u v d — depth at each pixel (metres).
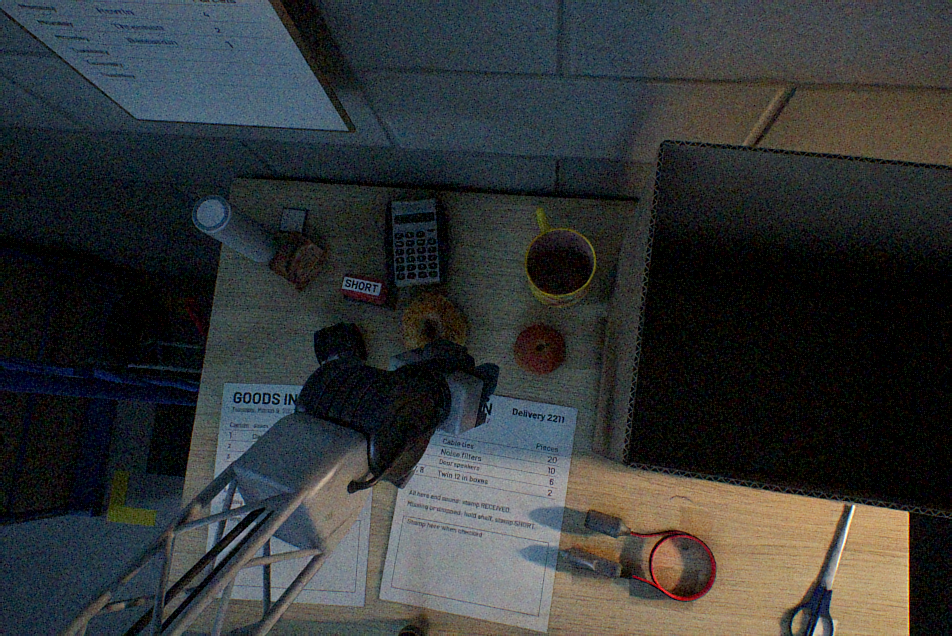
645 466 0.533
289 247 0.999
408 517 0.955
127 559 1.897
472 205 1.018
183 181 1.143
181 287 2.003
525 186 1.008
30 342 1.717
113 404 1.940
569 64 0.670
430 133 0.857
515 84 0.718
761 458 0.925
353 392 0.610
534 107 0.764
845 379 0.931
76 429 1.905
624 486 0.936
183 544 0.981
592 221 0.997
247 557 0.499
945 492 0.742
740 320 0.956
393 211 1.013
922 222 0.657
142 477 1.928
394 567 0.947
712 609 0.903
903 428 0.849
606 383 0.804
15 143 1.041
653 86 0.697
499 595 0.929
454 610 0.931
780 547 0.907
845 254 0.787
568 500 0.940
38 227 1.572
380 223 1.027
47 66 0.782
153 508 1.911
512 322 0.985
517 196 1.013
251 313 1.024
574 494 0.941
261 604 0.958
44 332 1.671
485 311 0.991
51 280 1.690
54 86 0.832
